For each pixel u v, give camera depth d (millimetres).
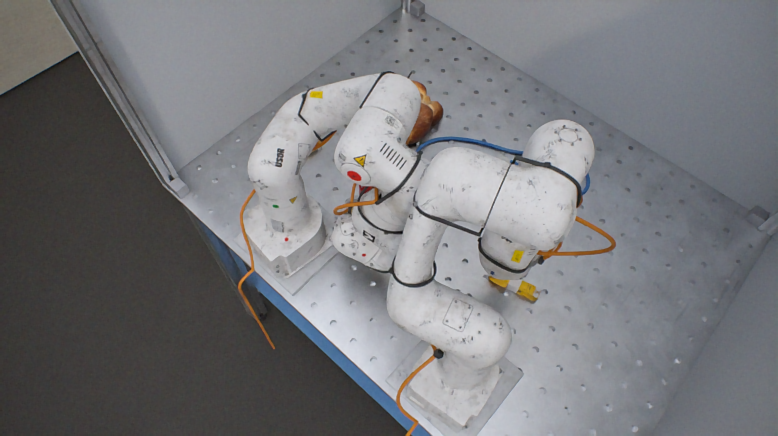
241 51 1059
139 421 1656
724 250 1062
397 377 919
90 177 2098
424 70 1288
